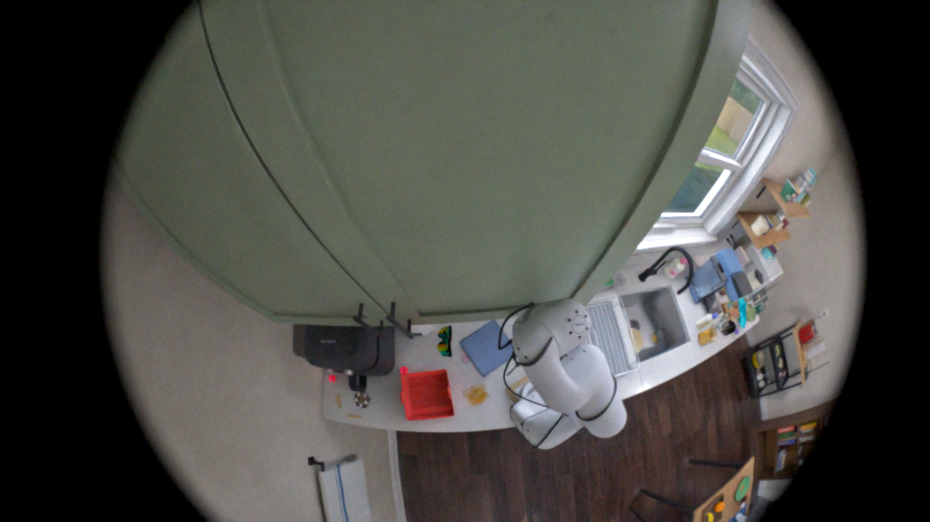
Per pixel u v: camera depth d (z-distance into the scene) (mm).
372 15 76
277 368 547
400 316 438
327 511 362
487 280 354
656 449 1103
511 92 132
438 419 739
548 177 198
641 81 116
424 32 92
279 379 539
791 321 809
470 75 120
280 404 496
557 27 92
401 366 858
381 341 767
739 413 997
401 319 454
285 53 74
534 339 291
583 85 126
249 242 214
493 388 812
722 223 829
